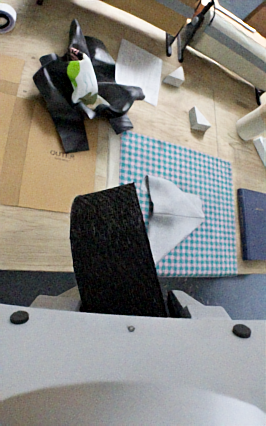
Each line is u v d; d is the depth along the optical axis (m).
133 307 0.099
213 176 0.682
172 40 0.669
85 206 0.116
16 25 0.483
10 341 0.061
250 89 0.880
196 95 0.715
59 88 0.465
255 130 0.731
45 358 0.056
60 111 0.482
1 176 0.422
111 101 0.523
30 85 0.478
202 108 0.717
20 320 0.069
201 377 0.054
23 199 0.434
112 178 0.530
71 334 0.067
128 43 0.624
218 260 0.634
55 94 0.448
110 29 0.607
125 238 0.100
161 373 0.055
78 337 0.066
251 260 0.699
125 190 0.120
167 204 0.551
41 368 0.053
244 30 1.023
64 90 0.485
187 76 0.714
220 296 1.764
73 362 0.056
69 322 0.073
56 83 0.458
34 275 1.207
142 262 0.098
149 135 0.601
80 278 0.100
